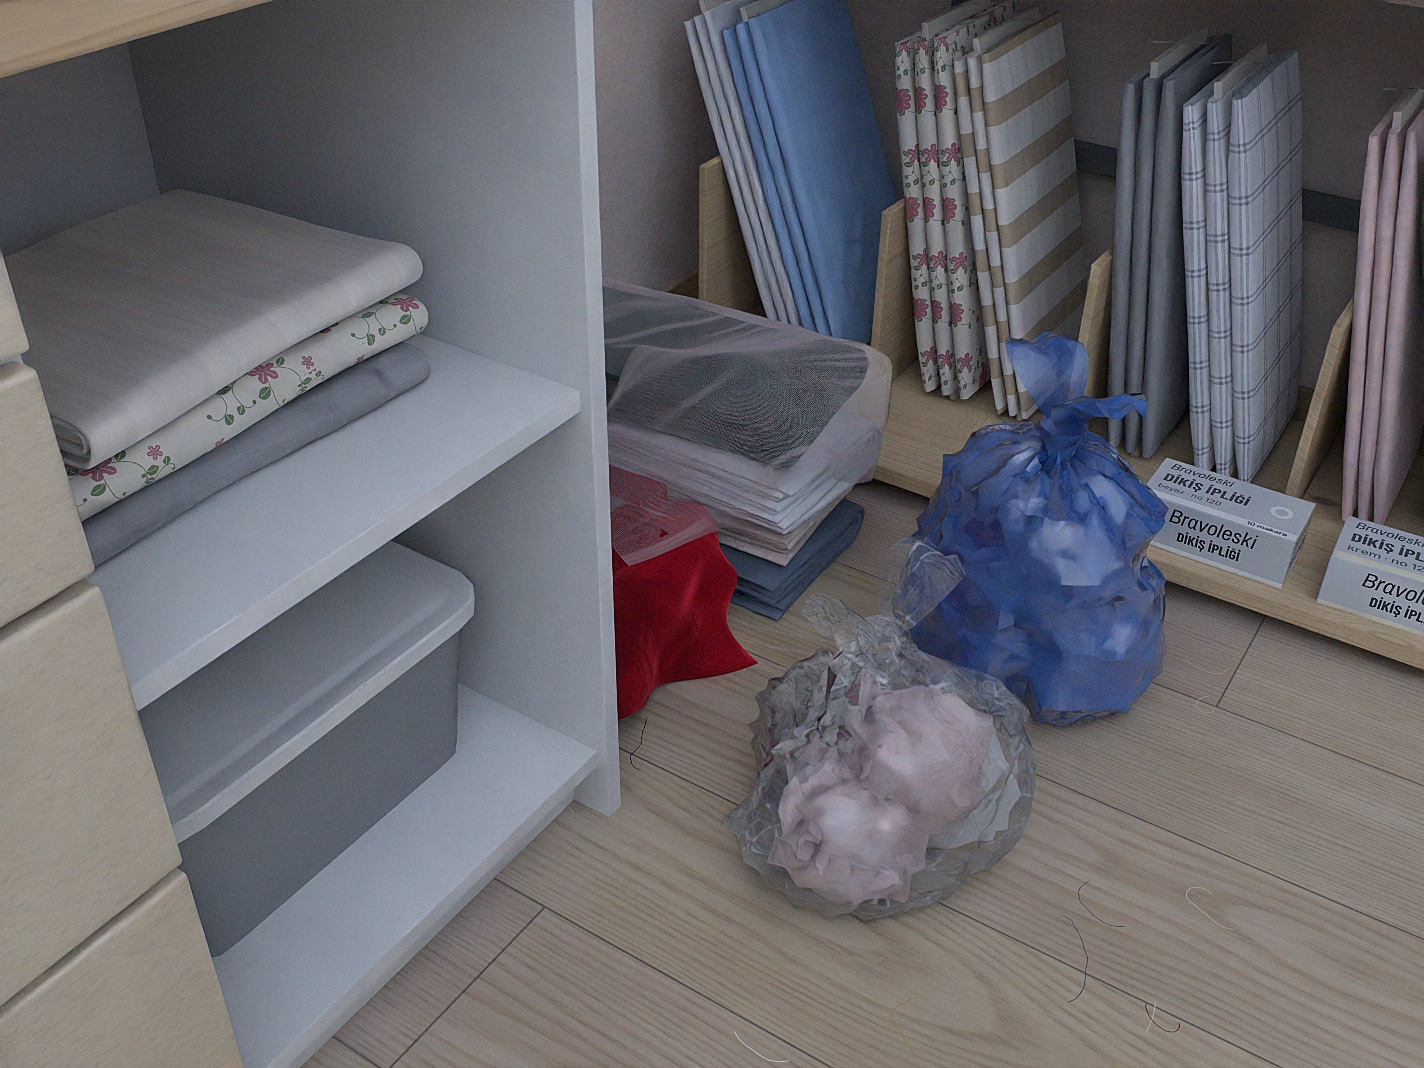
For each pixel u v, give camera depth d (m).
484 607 1.227
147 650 0.783
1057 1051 1.084
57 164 1.109
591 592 1.135
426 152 1.000
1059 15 1.682
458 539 1.200
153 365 0.839
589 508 1.087
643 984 1.130
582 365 1.016
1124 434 1.698
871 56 1.927
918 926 1.181
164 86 1.127
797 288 1.827
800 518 1.449
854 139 1.843
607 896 1.203
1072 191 1.761
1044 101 1.664
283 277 0.945
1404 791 1.317
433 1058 1.071
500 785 1.200
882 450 1.701
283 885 1.083
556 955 1.152
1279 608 1.471
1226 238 1.493
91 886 0.742
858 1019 1.106
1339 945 1.170
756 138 1.752
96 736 0.712
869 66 1.936
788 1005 1.115
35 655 0.664
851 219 1.839
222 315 0.894
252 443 0.913
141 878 0.772
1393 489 1.566
